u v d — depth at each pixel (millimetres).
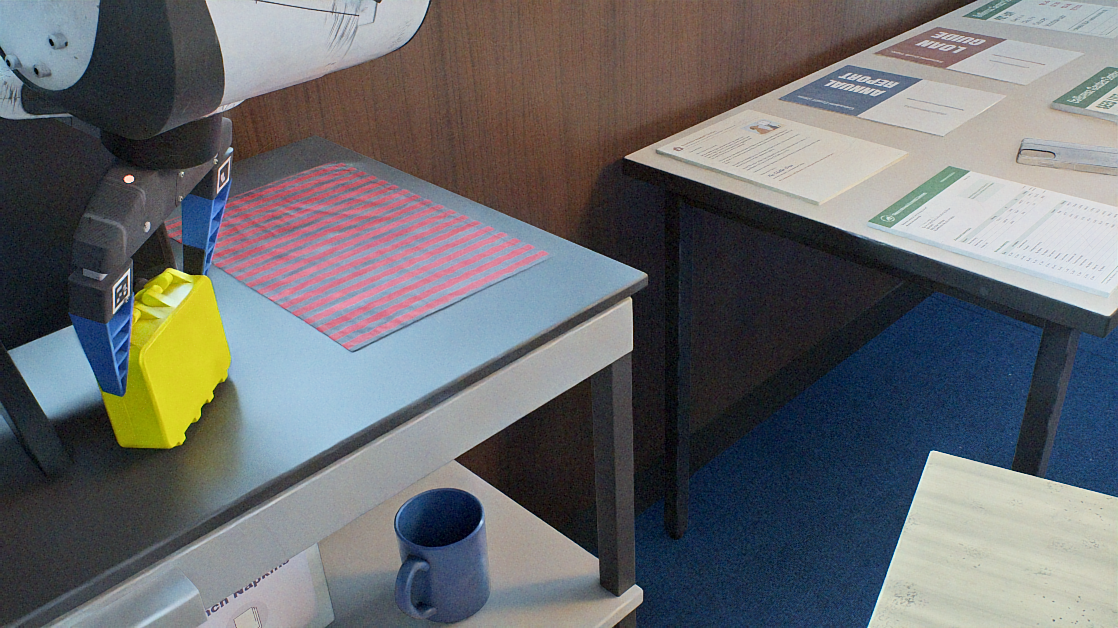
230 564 586
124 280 520
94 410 658
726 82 1627
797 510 1874
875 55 1803
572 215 1475
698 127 1545
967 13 2002
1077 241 1157
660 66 1499
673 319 1584
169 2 326
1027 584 521
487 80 1274
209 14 341
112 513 570
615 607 934
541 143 1379
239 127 1058
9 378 622
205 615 552
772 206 1295
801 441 2047
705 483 1952
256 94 400
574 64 1372
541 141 1378
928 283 1227
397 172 976
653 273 1666
